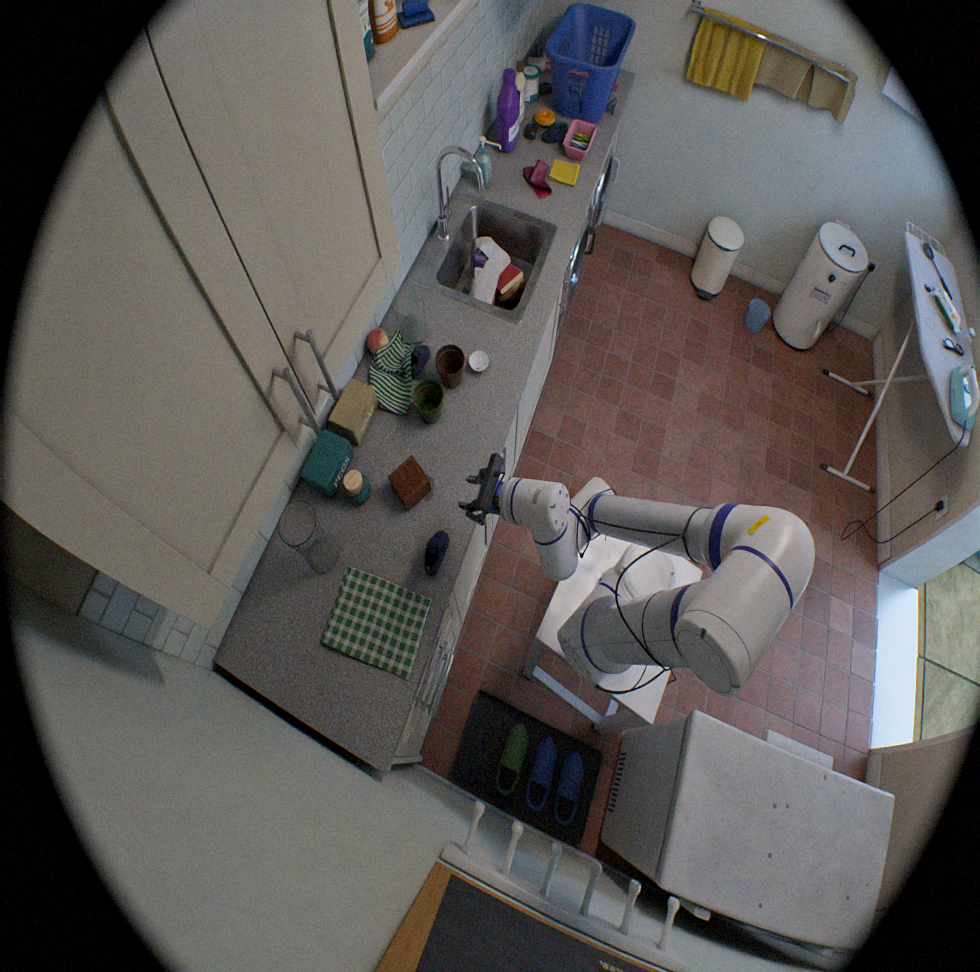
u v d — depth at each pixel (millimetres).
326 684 1279
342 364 991
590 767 2027
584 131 2192
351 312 968
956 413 1676
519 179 2079
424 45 1063
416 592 1381
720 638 609
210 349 638
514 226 2010
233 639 1314
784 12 1942
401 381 1648
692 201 2920
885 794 1229
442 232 1889
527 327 1759
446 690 2140
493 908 609
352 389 1544
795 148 2402
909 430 2392
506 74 1918
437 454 1552
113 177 420
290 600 1363
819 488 2566
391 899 519
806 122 2275
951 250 2197
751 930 1699
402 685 1285
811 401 2789
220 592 790
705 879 1165
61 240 381
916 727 2072
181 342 584
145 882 270
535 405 2493
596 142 2206
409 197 1677
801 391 2814
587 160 2148
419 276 1841
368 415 1557
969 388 1676
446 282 1959
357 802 875
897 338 2698
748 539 691
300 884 428
